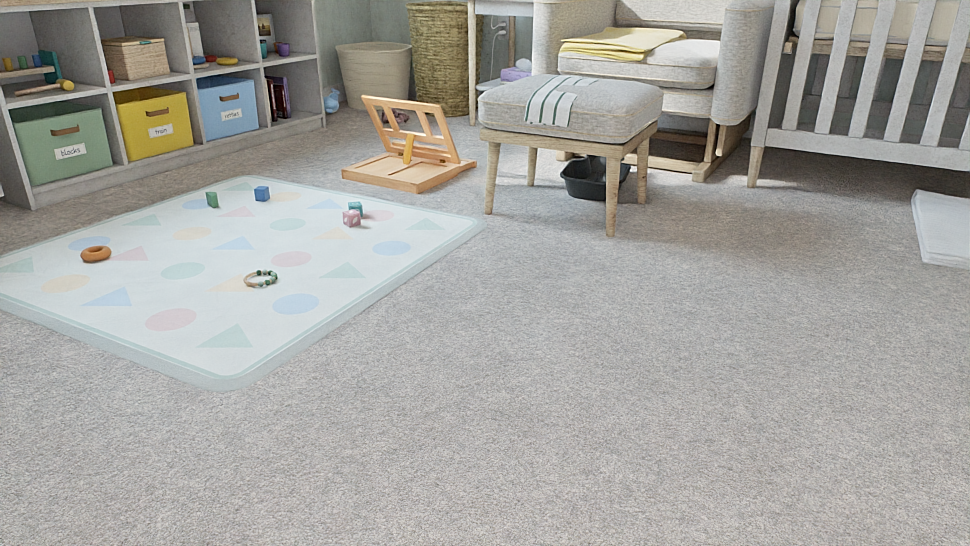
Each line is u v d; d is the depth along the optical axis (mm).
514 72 3166
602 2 2749
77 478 1058
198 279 1686
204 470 1075
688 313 1552
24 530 962
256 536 954
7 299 1585
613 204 1932
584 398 1253
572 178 2229
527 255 1849
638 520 983
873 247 1908
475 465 1088
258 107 2891
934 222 2005
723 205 2225
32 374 1318
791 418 1201
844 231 2018
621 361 1368
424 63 3322
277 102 3049
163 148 2524
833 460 1101
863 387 1288
